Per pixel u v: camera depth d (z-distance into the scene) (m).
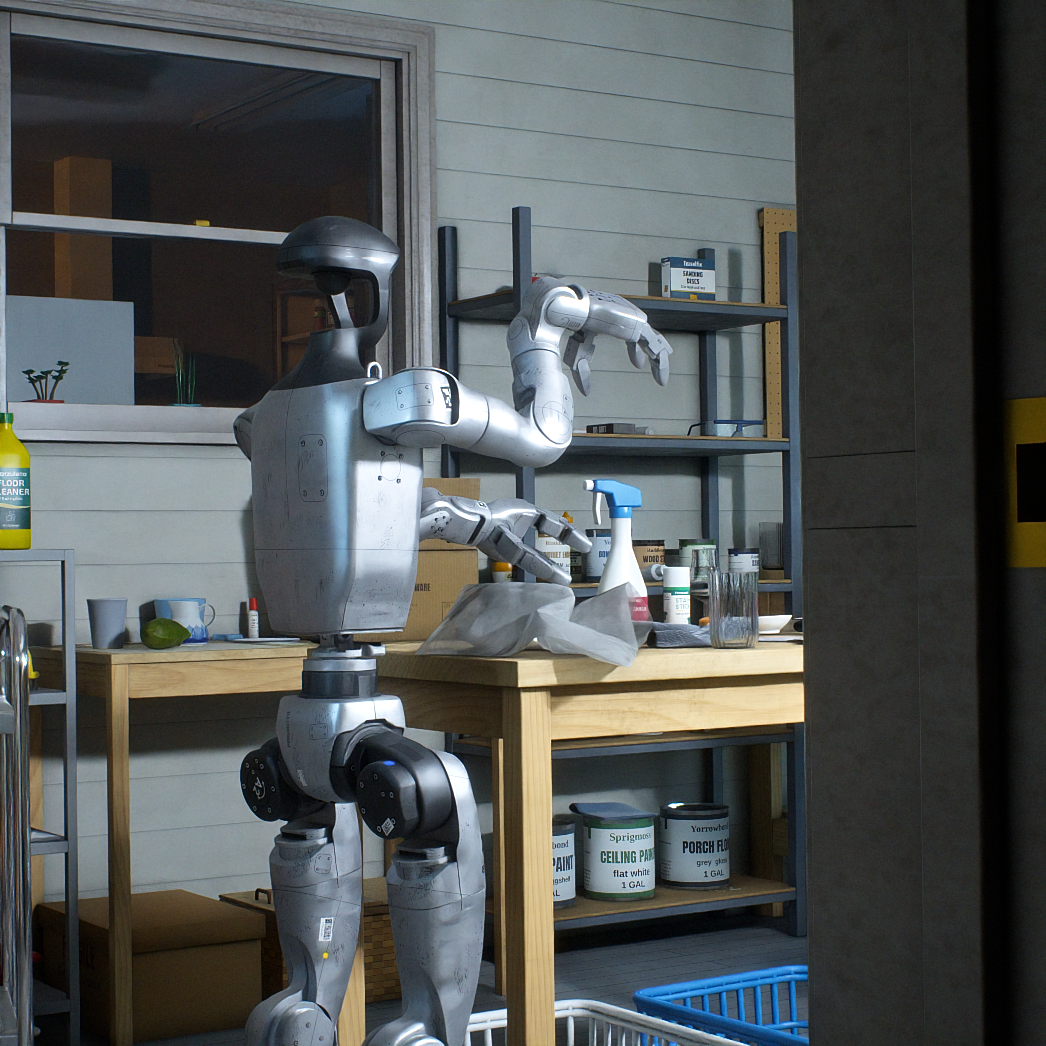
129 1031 4.017
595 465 5.242
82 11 4.531
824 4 0.848
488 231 5.084
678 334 5.389
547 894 2.583
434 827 2.374
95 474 4.532
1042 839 0.752
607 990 4.517
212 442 4.644
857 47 0.832
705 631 2.920
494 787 4.494
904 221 0.810
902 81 0.810
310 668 2.445
